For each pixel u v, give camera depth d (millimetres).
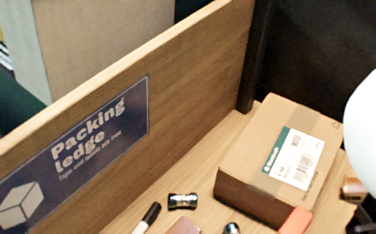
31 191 497
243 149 750
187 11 1378
